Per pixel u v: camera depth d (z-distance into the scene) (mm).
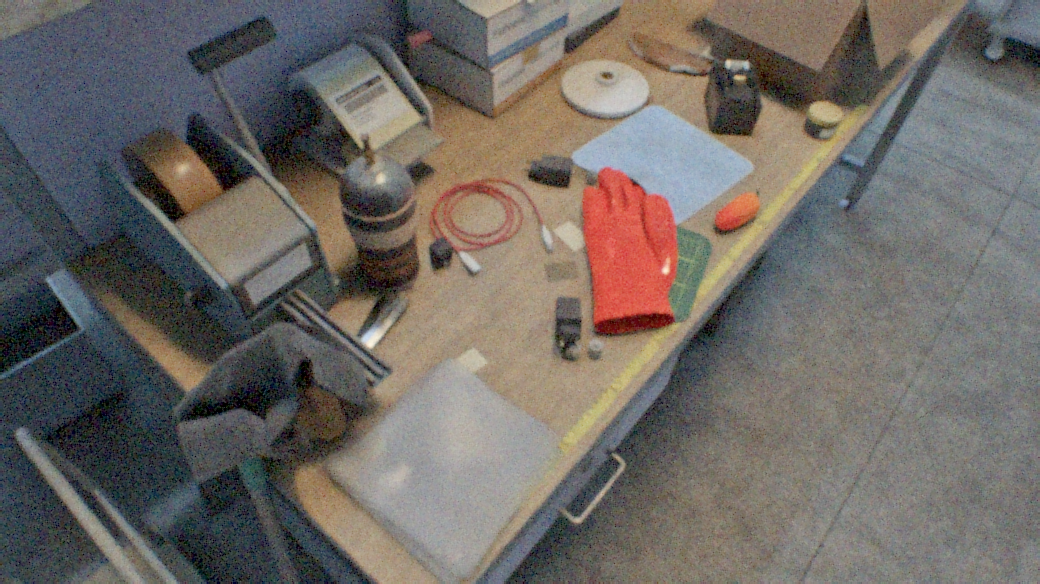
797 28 1125
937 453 1683
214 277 734
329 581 1450
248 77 1016
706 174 1101
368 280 924
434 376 853
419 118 1049
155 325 886
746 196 1016
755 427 1712
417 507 749
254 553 1481
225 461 666
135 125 918
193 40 918
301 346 640
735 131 1160
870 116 1219
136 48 864
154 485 1567
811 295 1984
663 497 1590
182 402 716
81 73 828
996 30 2678
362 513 742
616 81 1202
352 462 779
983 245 2133
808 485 1620
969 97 2626
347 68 1010
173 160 797
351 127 992
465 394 838
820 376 1812
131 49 859
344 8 1087
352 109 997
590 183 1073
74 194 903
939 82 2682
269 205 788
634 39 1324
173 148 803
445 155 1112
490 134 1149
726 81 1126
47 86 805
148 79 898
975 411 1761
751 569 1495
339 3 1074
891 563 1512
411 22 1170
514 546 772
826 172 1152
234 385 687
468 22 1063
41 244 1020
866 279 2029
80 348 1543
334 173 1067
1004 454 1687
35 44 772
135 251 963
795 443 1688
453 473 774
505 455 790
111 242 972
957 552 1532
